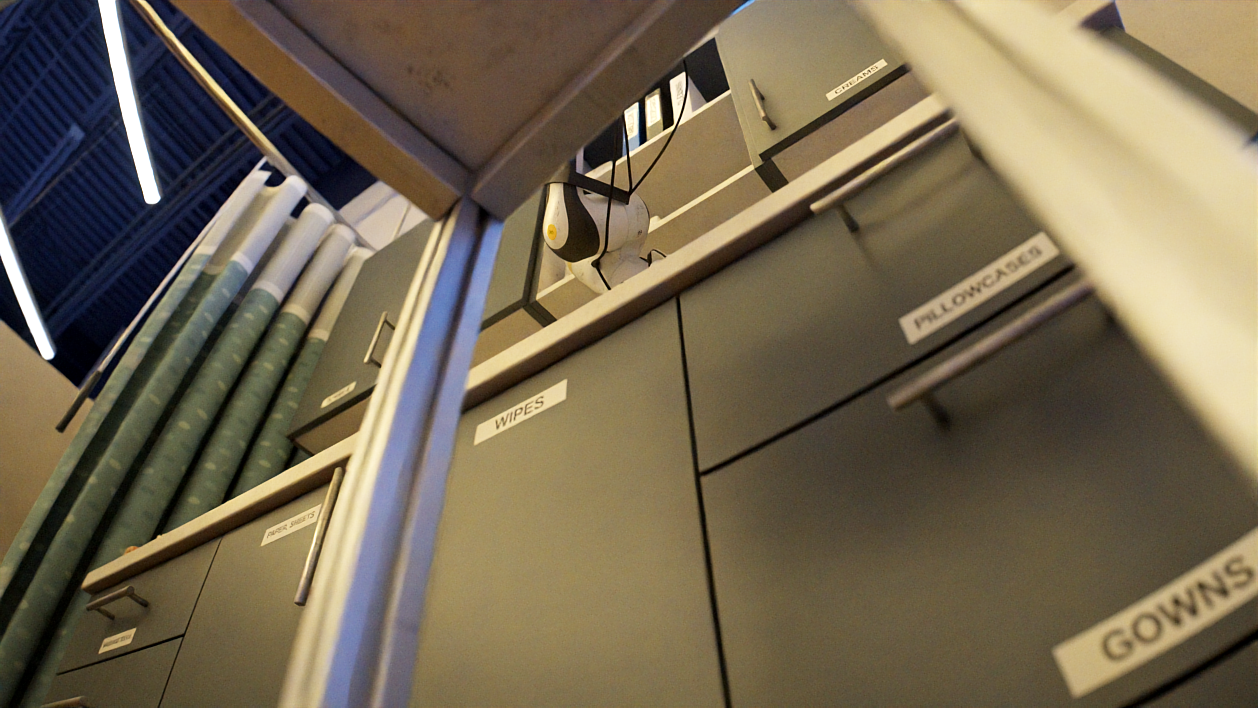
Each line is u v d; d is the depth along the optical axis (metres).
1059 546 0.325
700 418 0.541
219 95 2.019
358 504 0.281
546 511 0.536
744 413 0.522
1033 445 0.382
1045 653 0.284
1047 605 0.303
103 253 4.601
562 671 0.401
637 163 1.652
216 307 1.546
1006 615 0.310
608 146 2.021
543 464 0.585
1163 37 1.443
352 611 0.230
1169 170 0.134
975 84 0.198
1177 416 0.345
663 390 0.589
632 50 0.498
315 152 5.382
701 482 0.488
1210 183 0.125
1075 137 0.168
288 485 0.735
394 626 0.240
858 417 0.466
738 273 0.665
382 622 0.242
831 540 0.399
